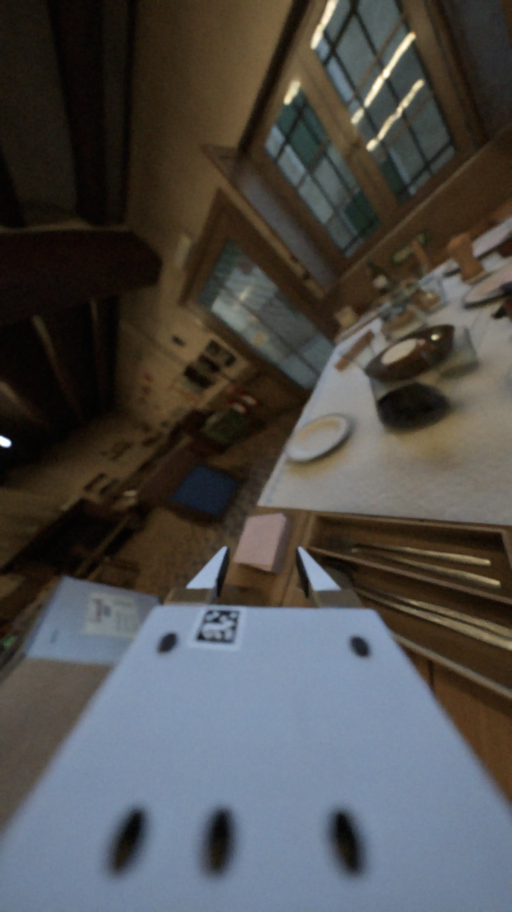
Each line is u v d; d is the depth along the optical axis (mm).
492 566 208
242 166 1219
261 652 64
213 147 1099
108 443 5196
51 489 4346
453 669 162
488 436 301
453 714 168
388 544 287
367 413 552
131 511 4605
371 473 398
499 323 455
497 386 349
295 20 934
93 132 1176
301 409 2922
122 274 1695
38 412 2988
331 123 1121
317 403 844
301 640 67
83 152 1237
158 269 1969
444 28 860
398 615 229
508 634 173
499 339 422
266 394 3087
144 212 1650
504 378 351
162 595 1887
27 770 758
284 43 976
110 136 1337
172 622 74
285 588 350
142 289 2241
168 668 59
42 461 4404
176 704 51
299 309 1910
